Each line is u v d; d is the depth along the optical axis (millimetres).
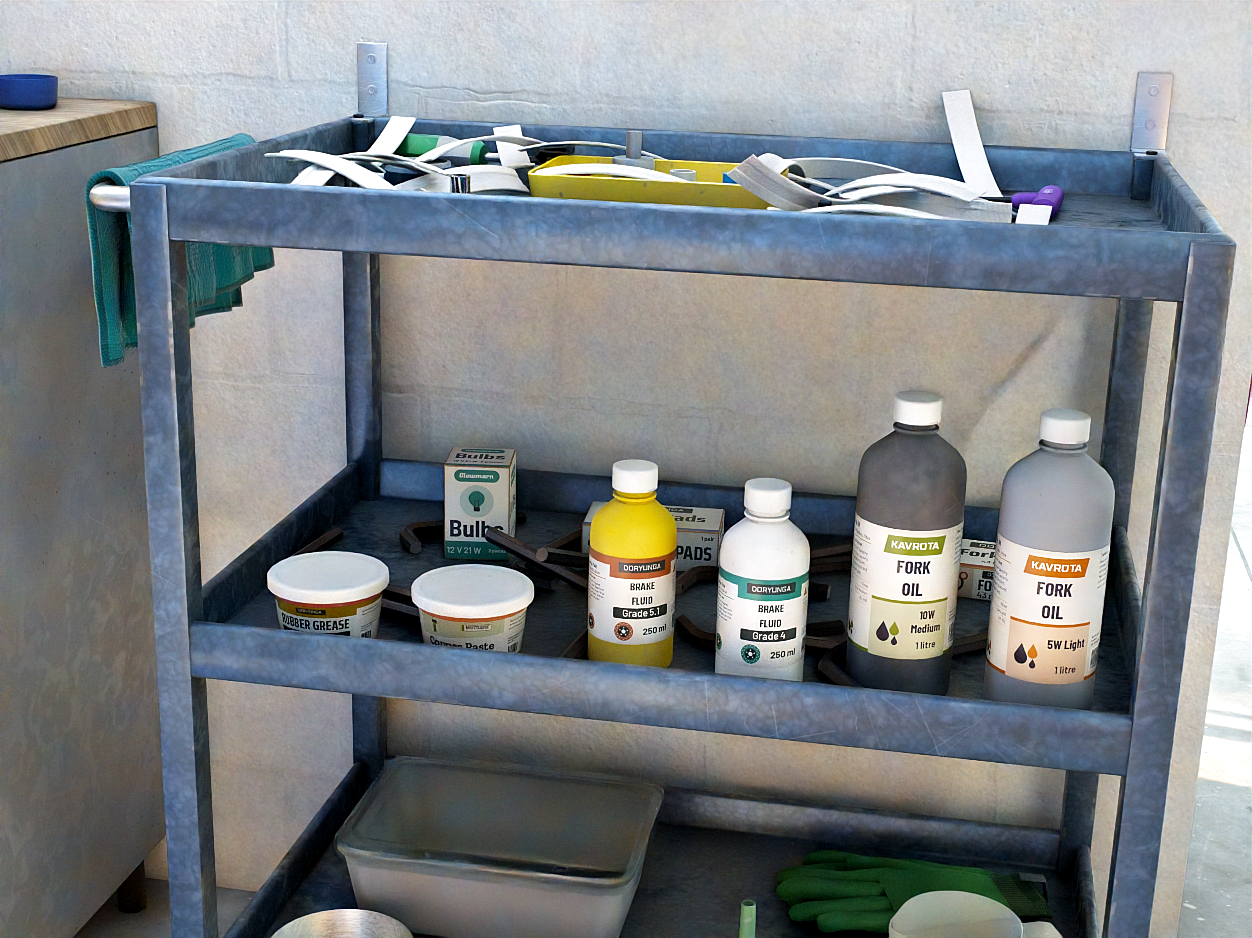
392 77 1719
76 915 1739
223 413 1855
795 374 1726
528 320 1762
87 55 1772
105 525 1734
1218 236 1138
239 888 2021
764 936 1641
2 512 1541
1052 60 1598
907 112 1635
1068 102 1605
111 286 1418
